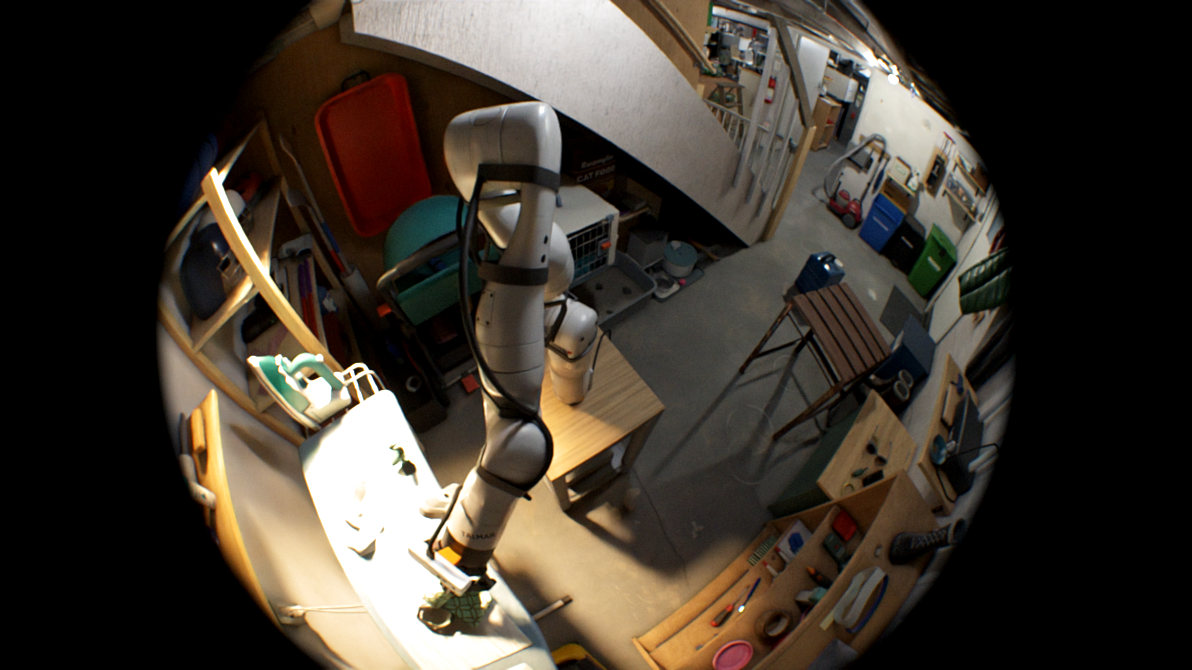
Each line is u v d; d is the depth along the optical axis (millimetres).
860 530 783
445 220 864
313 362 612
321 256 1280
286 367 568
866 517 747
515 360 343
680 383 1758
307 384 633
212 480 272
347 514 547
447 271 1055
